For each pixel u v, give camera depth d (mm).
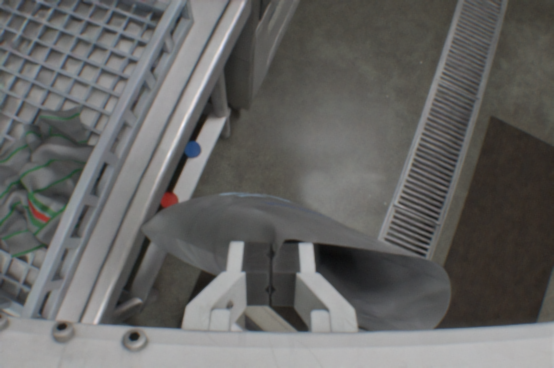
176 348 112
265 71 1292
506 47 1611
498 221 1490
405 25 1588
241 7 665
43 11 663
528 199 1511
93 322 573
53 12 652
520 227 1492
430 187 1495
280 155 1471
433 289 233
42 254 603
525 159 1537
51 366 104
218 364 108
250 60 958
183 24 644
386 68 1553
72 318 592
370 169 1487
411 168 1502
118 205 623
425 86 1554
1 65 627
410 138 1517
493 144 1536
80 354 108
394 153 1503
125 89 550
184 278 1383
